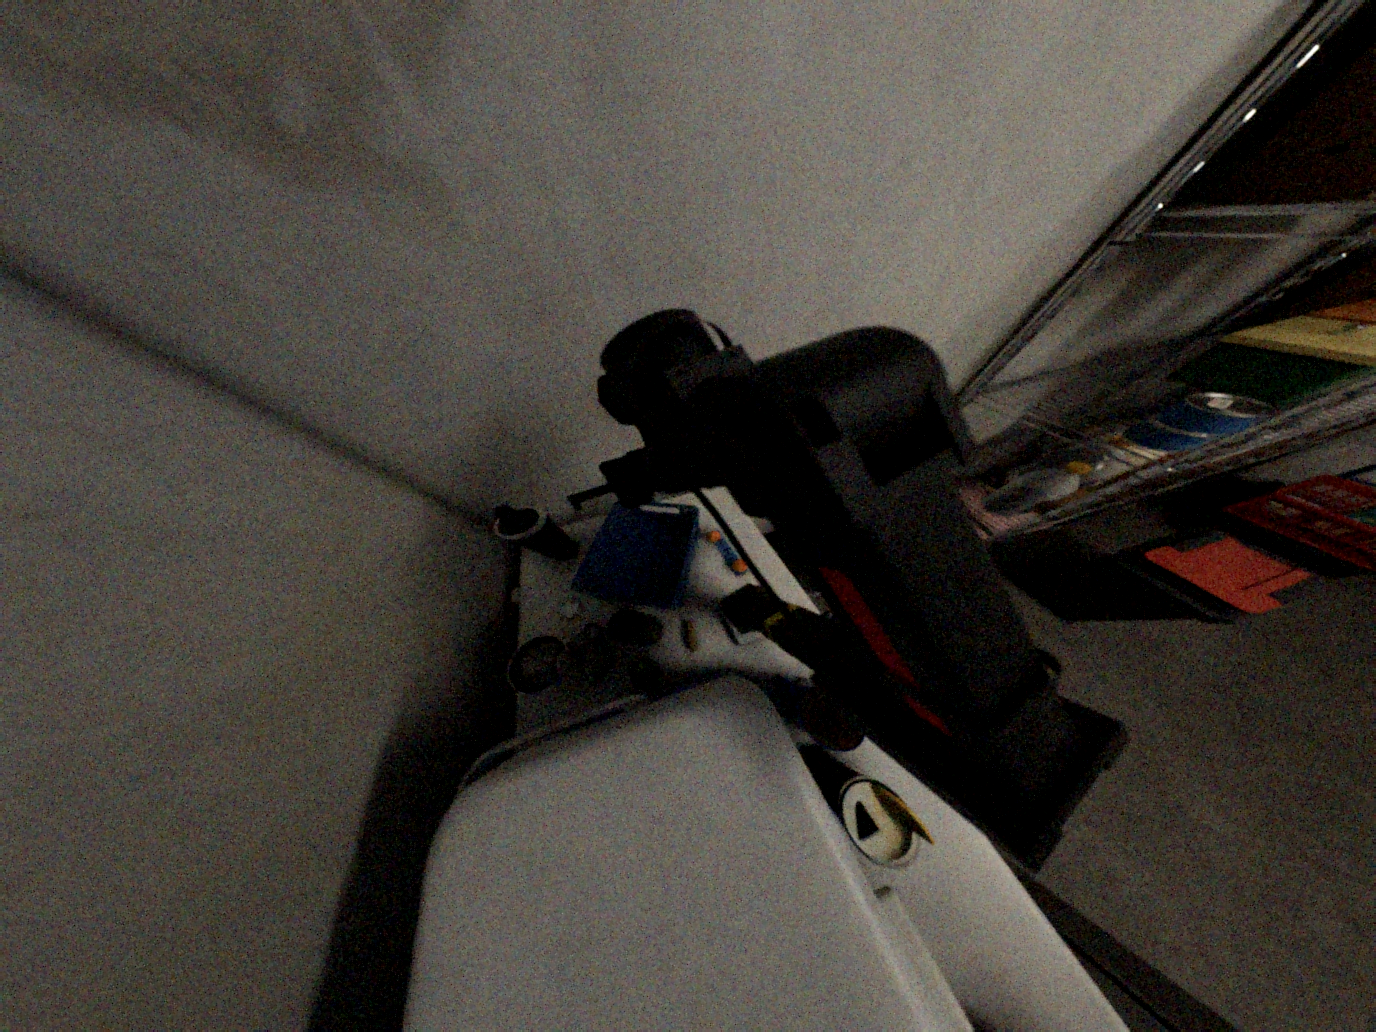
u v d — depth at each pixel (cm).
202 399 34.0
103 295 27.8
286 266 29.3
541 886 16.2
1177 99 37.5
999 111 33.8
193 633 26.5
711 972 13.9
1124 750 89.0
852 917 14.5
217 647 27.5
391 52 21.7
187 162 23.3
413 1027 13.7
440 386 43.3
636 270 37.5
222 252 27.5
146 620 24.6
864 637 12.7
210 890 22.3
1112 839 77.9
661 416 14.5
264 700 28.8
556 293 37.3
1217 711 92.8
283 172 24.8
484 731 50.2
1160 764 86.3
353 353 37.0
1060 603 113.3
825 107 29.9
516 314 38.1
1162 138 40.9
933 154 35.6
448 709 45.9
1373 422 104.8
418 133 24.9
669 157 30.0
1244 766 84.4
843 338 8.6
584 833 17.5
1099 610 102.3
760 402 7.2
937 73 30.0
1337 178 38.3
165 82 20.5
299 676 31.8
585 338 43.0
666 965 14.2
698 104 27.6
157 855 21.1
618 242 34.7
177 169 23.4
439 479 58.8
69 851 18.6
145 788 21.7
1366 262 71.7
